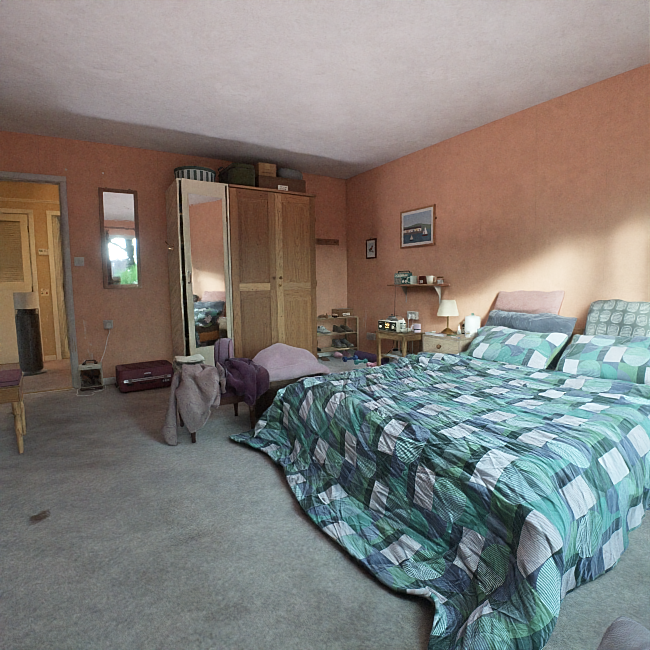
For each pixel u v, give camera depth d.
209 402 2.312
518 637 0.869
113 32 2.048
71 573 1.273
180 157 4.105
